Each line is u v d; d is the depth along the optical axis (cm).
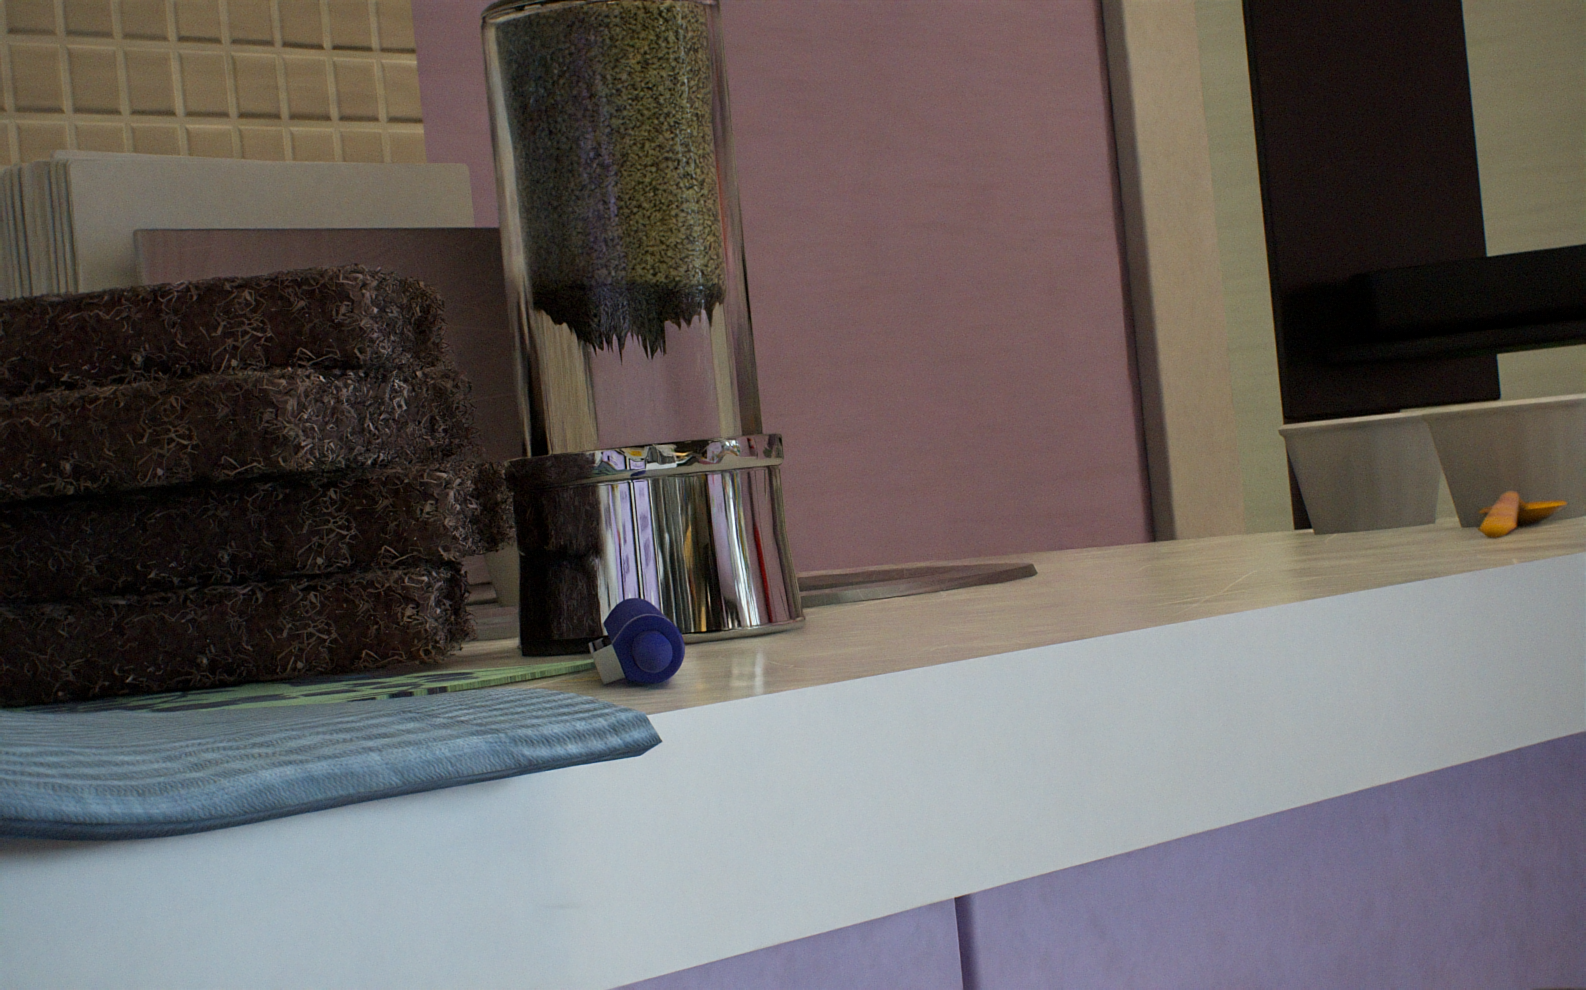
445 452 67.7
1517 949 68.7
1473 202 128.6
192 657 62.8
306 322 62.3
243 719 43.3
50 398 61.3
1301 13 119.7
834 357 148.6
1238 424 268.0
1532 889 69.4
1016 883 55.6
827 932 51.8
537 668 58.8
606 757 42.1
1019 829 51.2
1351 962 63.6
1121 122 166.7
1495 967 67.9
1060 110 163.6
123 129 118.7
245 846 39.4
